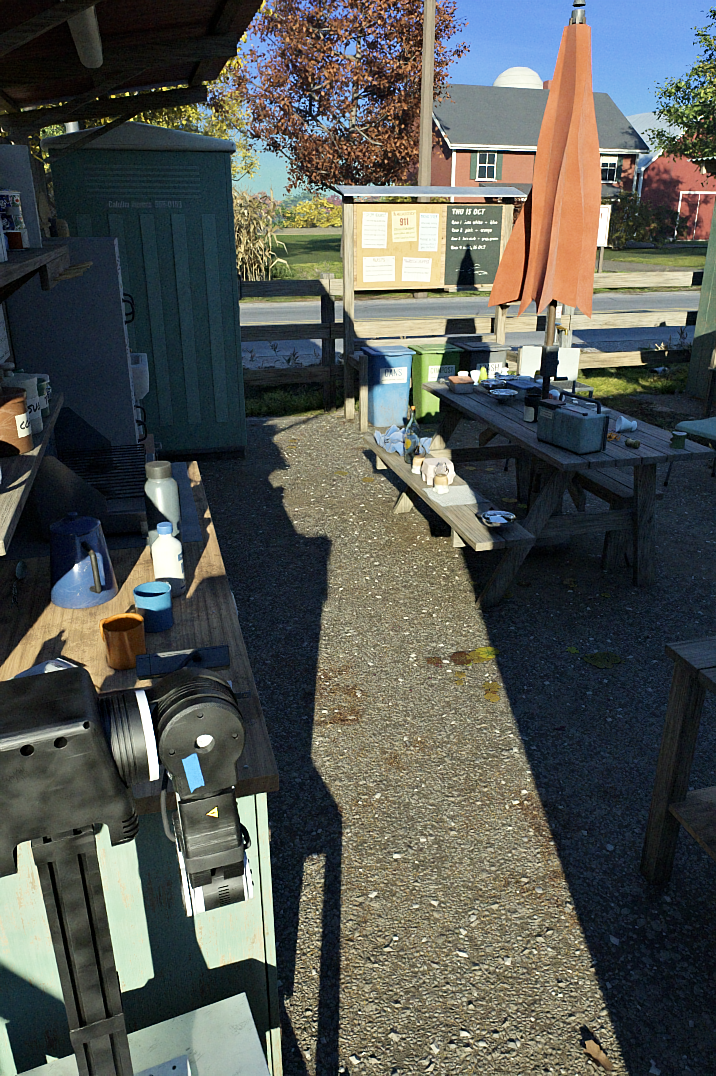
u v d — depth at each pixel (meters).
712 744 2.728
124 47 3.372
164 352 5.518
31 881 1.256
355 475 5.581
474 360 6.842
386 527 4.645
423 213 6.653
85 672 0.852
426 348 6.756
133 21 3.175
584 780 2.557
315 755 2.677
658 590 3.859
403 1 30.462
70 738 0.762
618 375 9.803
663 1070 1.688
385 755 2.677
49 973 1.332
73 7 2.021
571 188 3.673
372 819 2.390
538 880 2.172
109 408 3.212
